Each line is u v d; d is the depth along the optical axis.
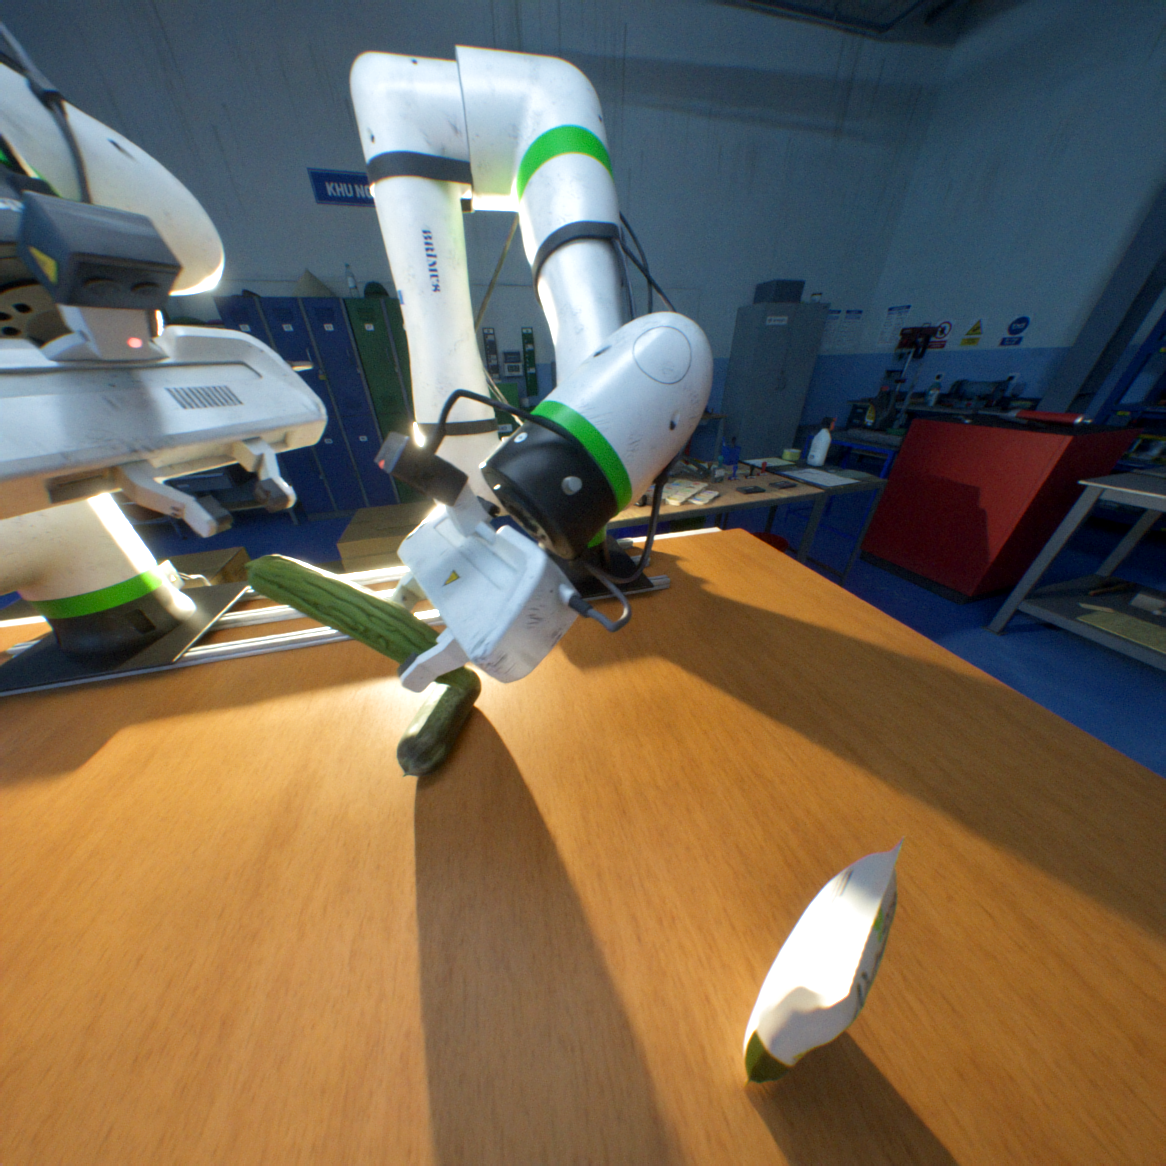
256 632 0.633
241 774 0.409
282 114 2.712
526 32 2.850
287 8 2.505
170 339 0.235
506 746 0.430
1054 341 3.384
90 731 0.465
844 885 0.177
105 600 0.536
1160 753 1.360
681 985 0.262
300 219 2.989
